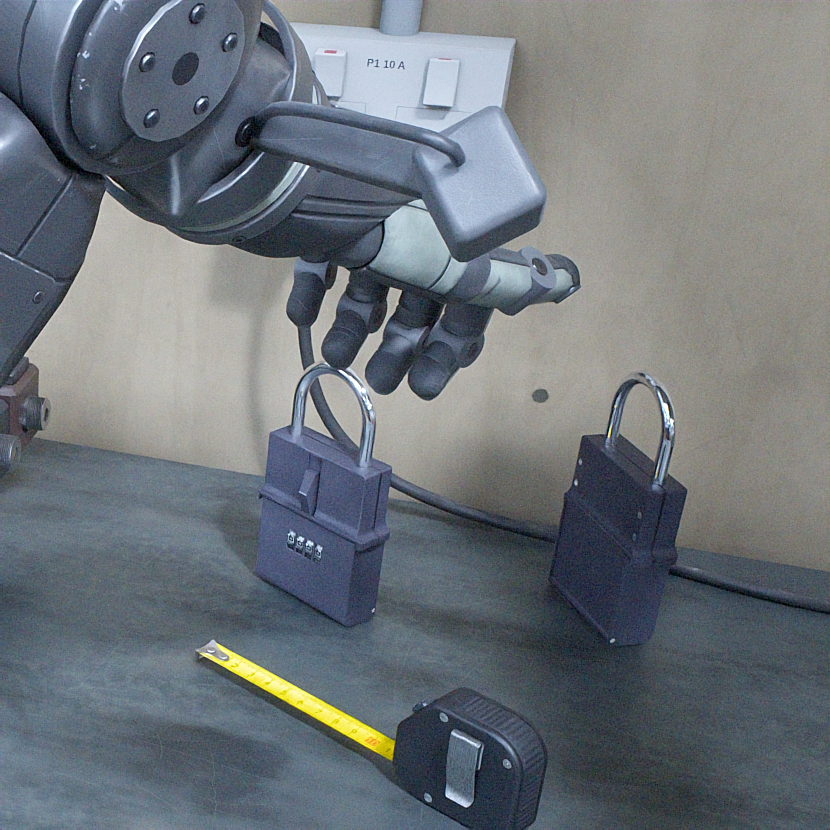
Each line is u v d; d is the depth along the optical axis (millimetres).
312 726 711
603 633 775
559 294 533
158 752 692
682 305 821
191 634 778
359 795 668
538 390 868
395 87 788
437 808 658
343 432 870
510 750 620
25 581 821
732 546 870
